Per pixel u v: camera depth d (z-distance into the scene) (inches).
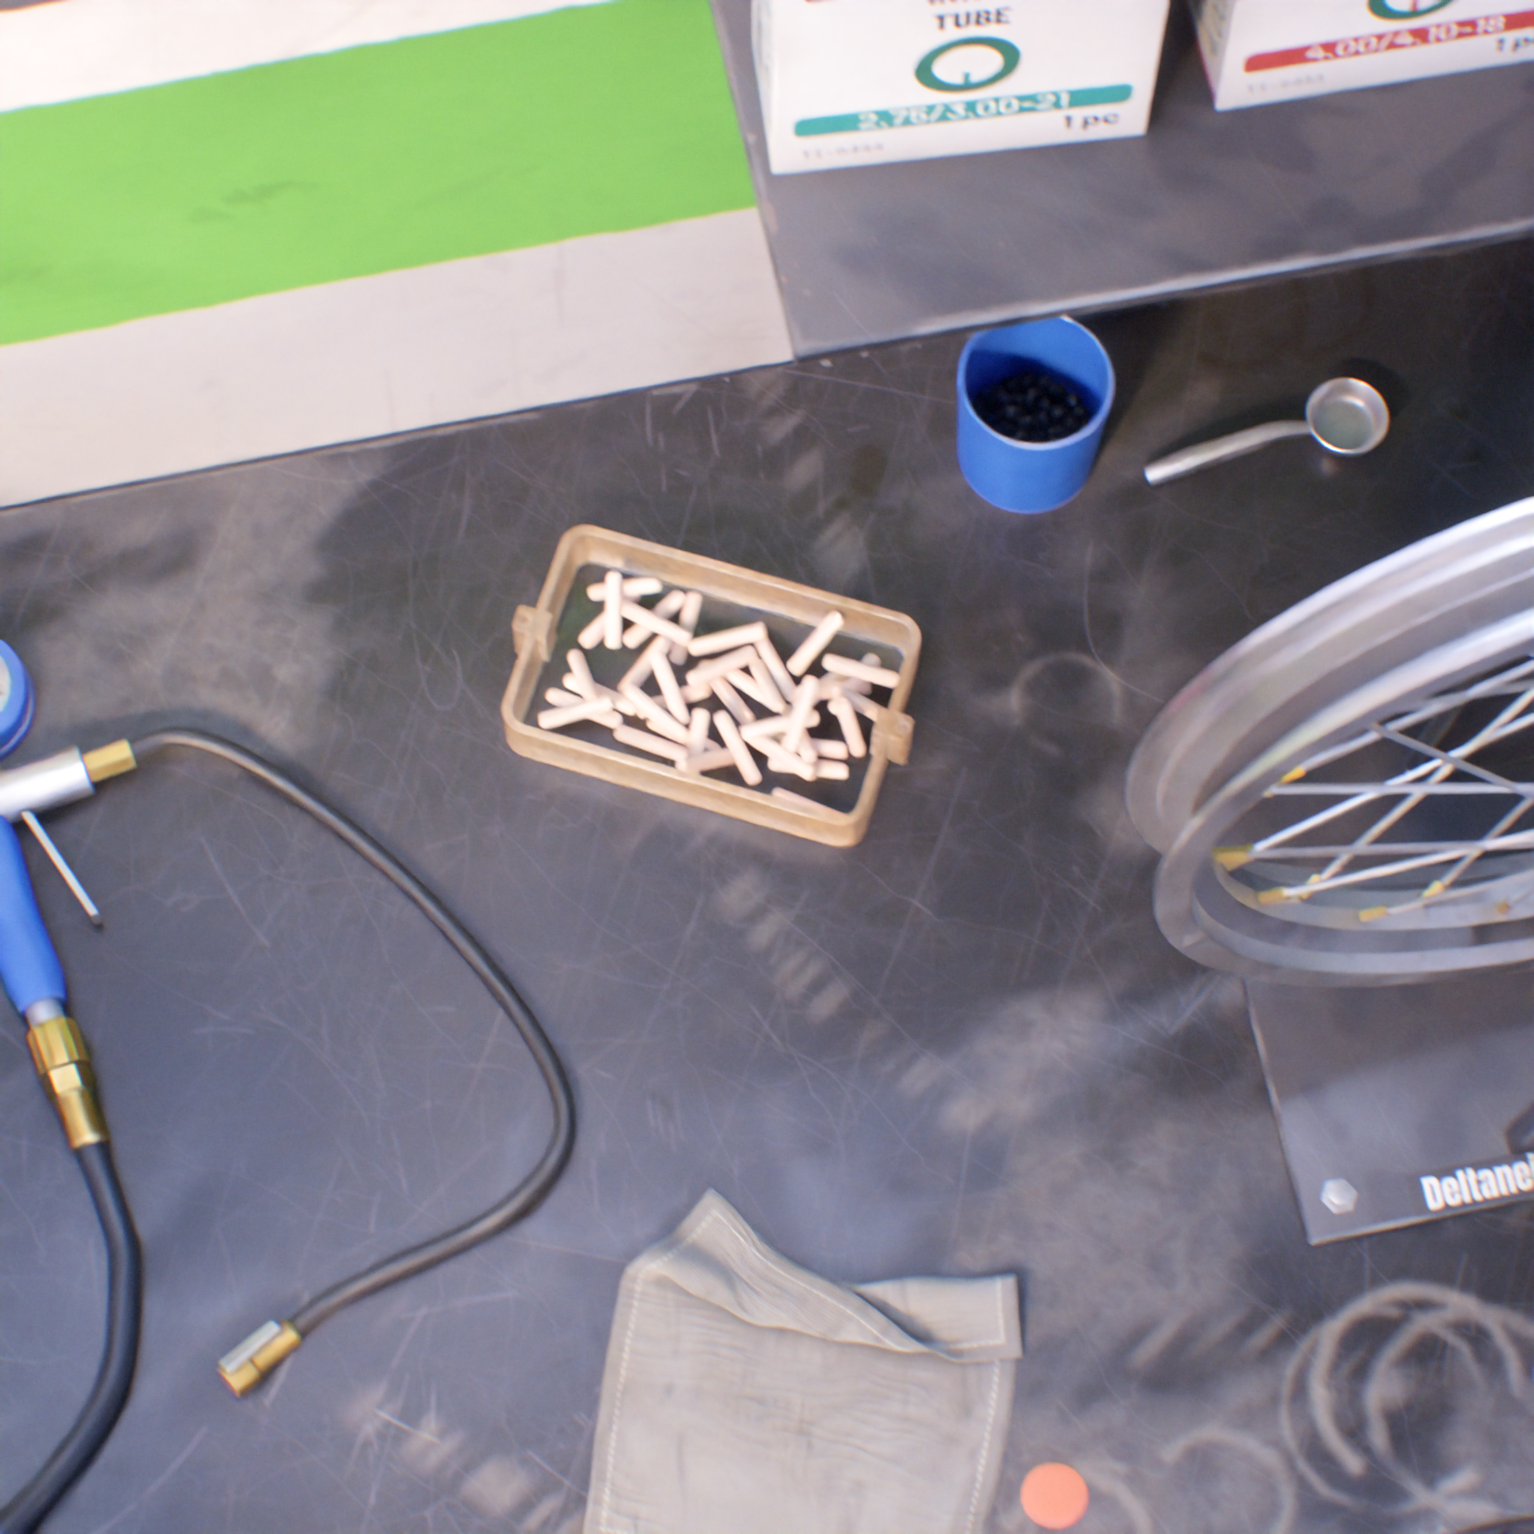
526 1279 77.43
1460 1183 77.75
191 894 80.36
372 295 78.78
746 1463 76.02
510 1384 76.65
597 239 78.54
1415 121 67.10
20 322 76.86
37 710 81.85
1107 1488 75.87
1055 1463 76.01
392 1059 79.08
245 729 81.68
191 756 81.47
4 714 80.67
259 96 71.17
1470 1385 76.58
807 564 83.03
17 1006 78.69
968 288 65.89
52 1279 77.40
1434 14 65.49
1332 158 66.82
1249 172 66.72
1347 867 80.21
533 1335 77.01
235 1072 78.98
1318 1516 75.65
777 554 83.12
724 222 78.93
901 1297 76.78
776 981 79.68
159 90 70.29
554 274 79.50
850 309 65.75
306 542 83.23
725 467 83.86
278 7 68.64
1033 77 64.78
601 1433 76.19
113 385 79.98
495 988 79.25
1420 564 62.36
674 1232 77.57
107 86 69.81
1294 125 67.06
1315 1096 78.44
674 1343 76.91
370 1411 76.45
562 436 84.13
